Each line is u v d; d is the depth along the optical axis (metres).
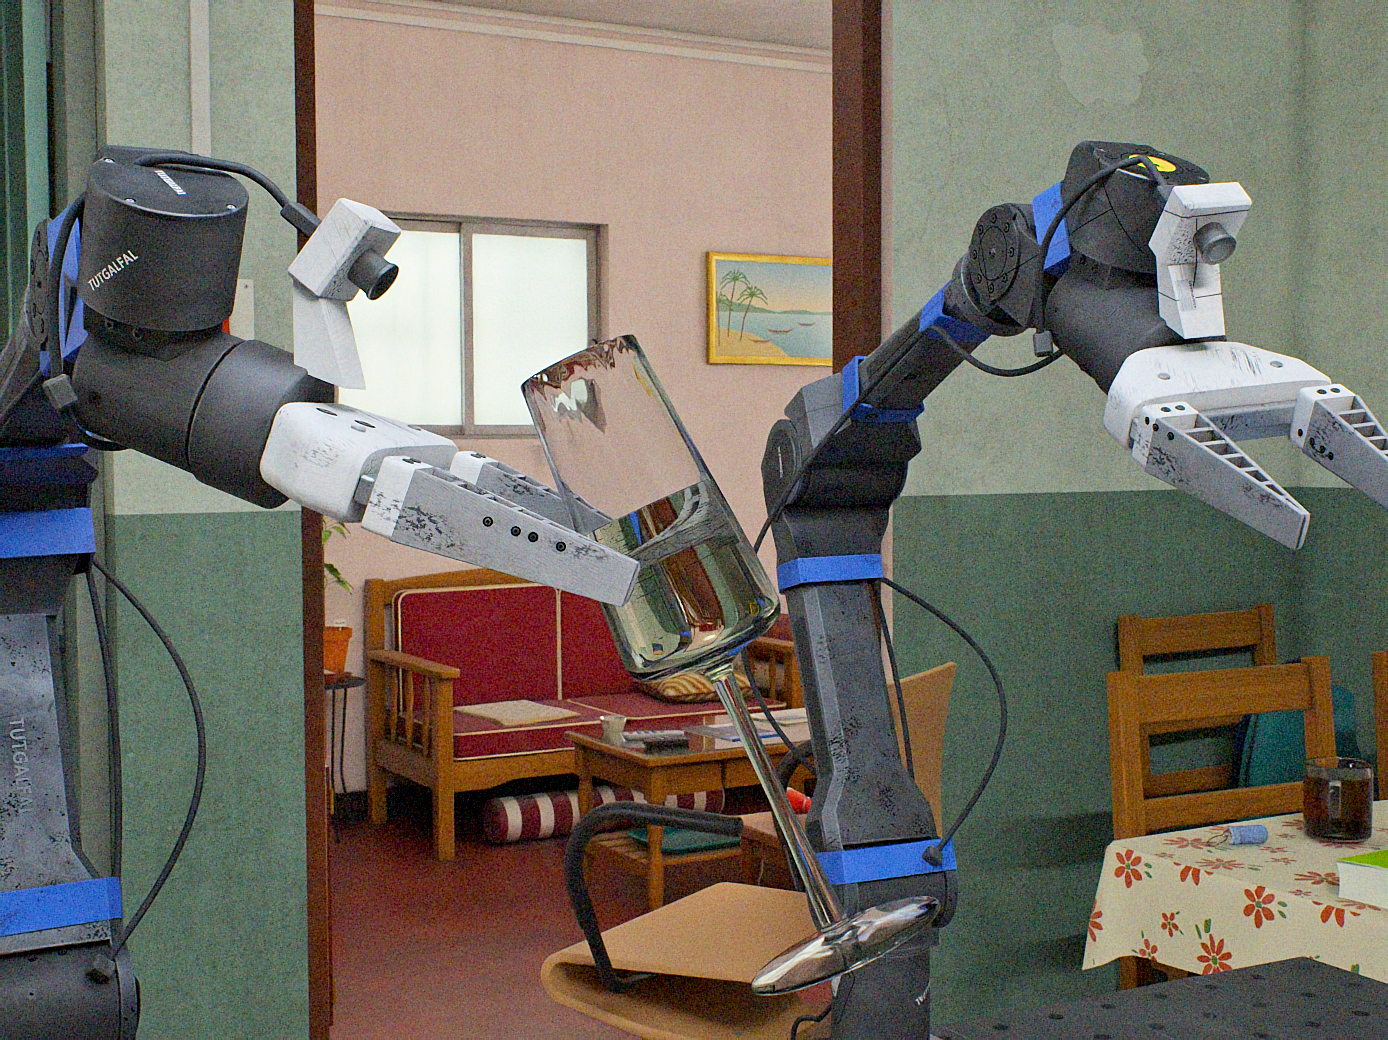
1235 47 3.292
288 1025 2.487
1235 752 3.098
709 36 6.389
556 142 6.129
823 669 1.194
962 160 2.997
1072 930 3.185
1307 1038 1.270
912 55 2.938
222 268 0.666
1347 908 1.838
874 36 2.936
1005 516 3.073
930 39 2.955
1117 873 2.114
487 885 5.012
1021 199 3.062
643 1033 2.507
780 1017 2.635
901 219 2.941
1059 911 3.168
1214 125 3.274
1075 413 3.140
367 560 5.858
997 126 3.030
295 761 2.477
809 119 6.626
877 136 2.947
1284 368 0.842
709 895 2.813
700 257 6.423
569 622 6.048
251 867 2.453
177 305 0.660
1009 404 3.067
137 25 2.334
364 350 5.931
